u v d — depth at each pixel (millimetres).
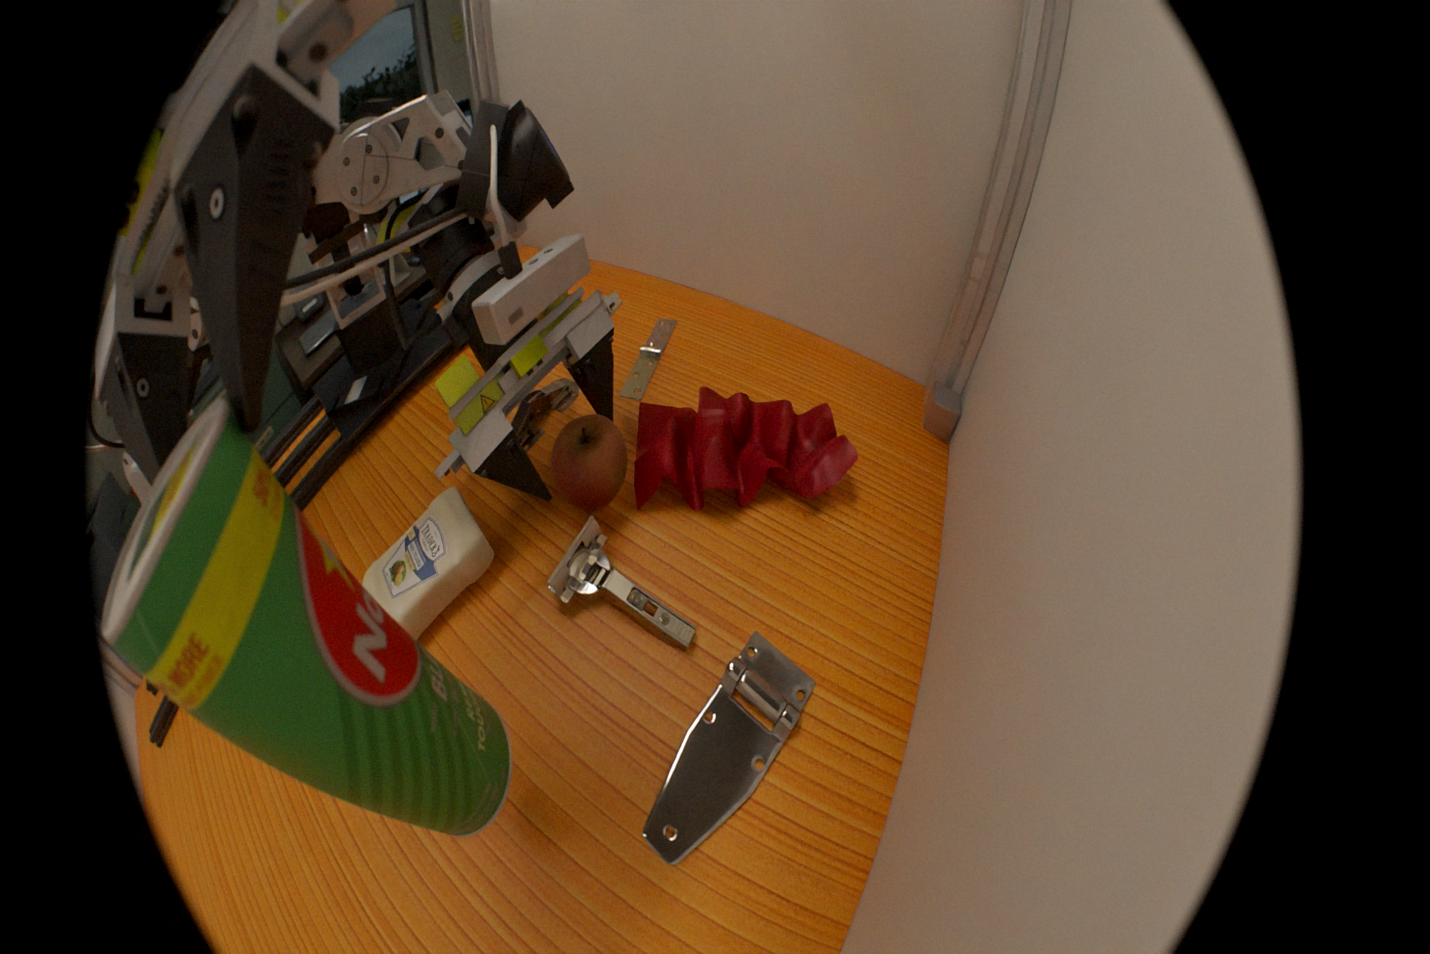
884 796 222
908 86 287
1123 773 56
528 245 722
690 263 567
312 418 441
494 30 448
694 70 389
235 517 51
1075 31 127
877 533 345
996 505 231
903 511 359
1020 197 257
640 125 468
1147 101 66
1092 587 104
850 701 263
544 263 234
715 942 176
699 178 478
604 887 194
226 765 166
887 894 159
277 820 162
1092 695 84
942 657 242
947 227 349
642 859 206
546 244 695
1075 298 158
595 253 649
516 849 202
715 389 454
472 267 251
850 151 363
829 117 352
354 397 408
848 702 263
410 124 171
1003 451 241
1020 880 78
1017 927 66
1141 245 90
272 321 62
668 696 269
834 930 175
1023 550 174
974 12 202
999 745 132
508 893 184
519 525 348
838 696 266
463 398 262
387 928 149
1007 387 260
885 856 187
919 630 291
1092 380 132
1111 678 77
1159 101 56
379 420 430
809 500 366
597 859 204
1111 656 81
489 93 517
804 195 423
